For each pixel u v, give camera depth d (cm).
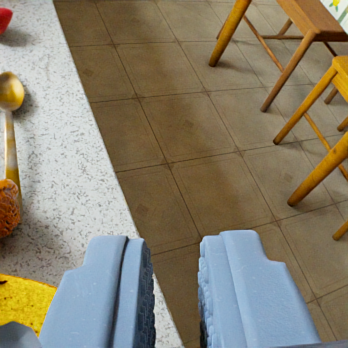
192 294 127.9
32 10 39.6
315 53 222.1
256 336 5.5
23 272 26.2
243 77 191.1
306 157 175.2
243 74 192.3
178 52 187.2
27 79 34.8
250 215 150.4
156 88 170.7
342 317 138.5
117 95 162.5
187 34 196.5
